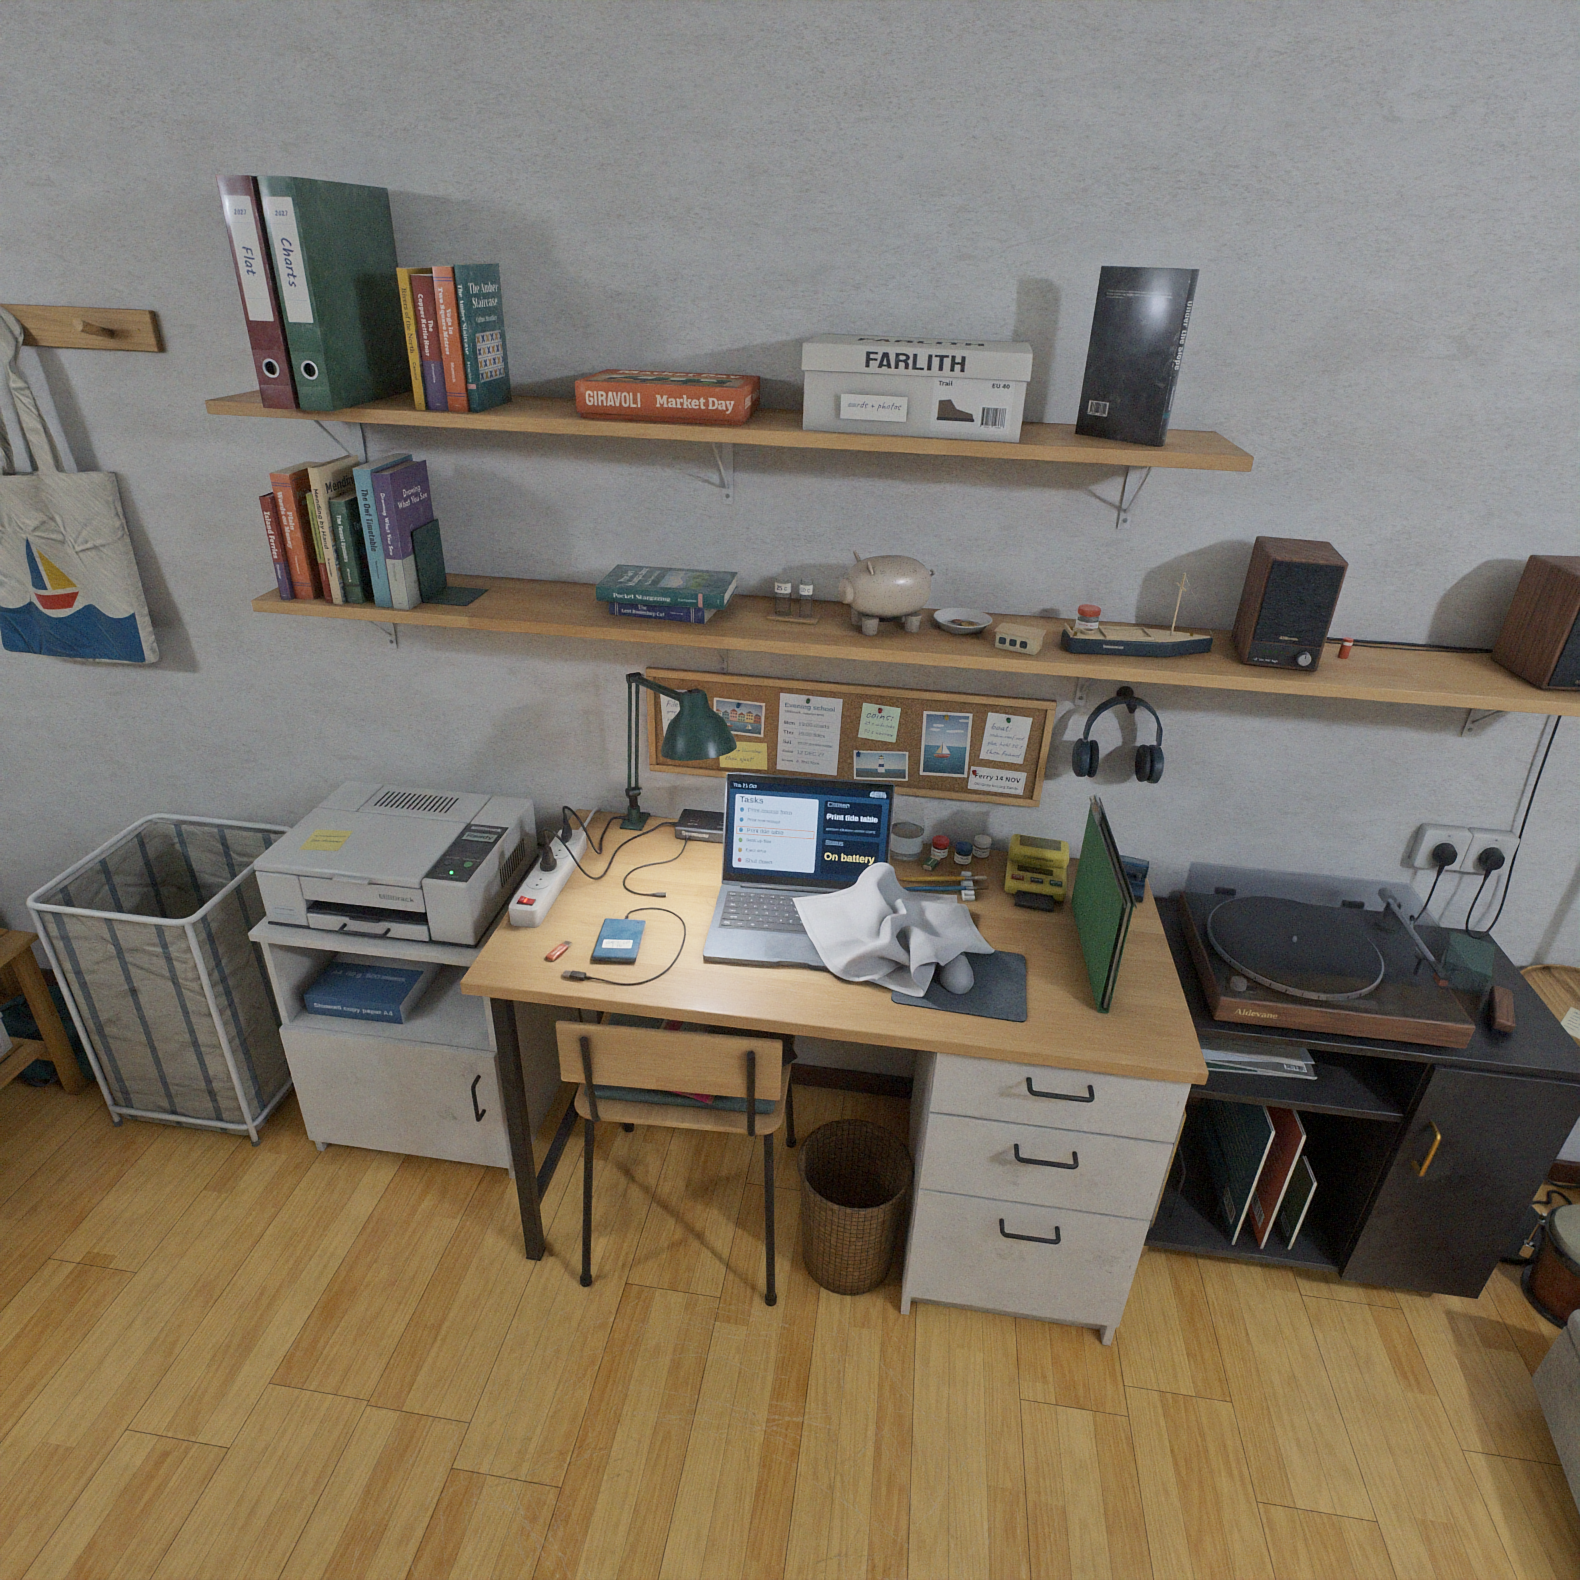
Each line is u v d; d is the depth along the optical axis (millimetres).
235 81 1636
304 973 2114
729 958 1712
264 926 1967
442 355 1570
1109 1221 1725
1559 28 1373
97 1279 1964
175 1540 1577
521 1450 1709
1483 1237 1843
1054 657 1663
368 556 1747
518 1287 1975
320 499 1707
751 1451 1718
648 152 1599
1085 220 1556
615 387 1560
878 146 1550
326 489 1715
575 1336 1890
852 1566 1572
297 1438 1715
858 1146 2047
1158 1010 1643
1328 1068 1863
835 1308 1955
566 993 1637
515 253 1696
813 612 1833
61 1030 2307
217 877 2371
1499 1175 1771
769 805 1871
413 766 2215
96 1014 2142
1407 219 1497
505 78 1579
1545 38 1380
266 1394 1779
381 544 1733
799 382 1727
